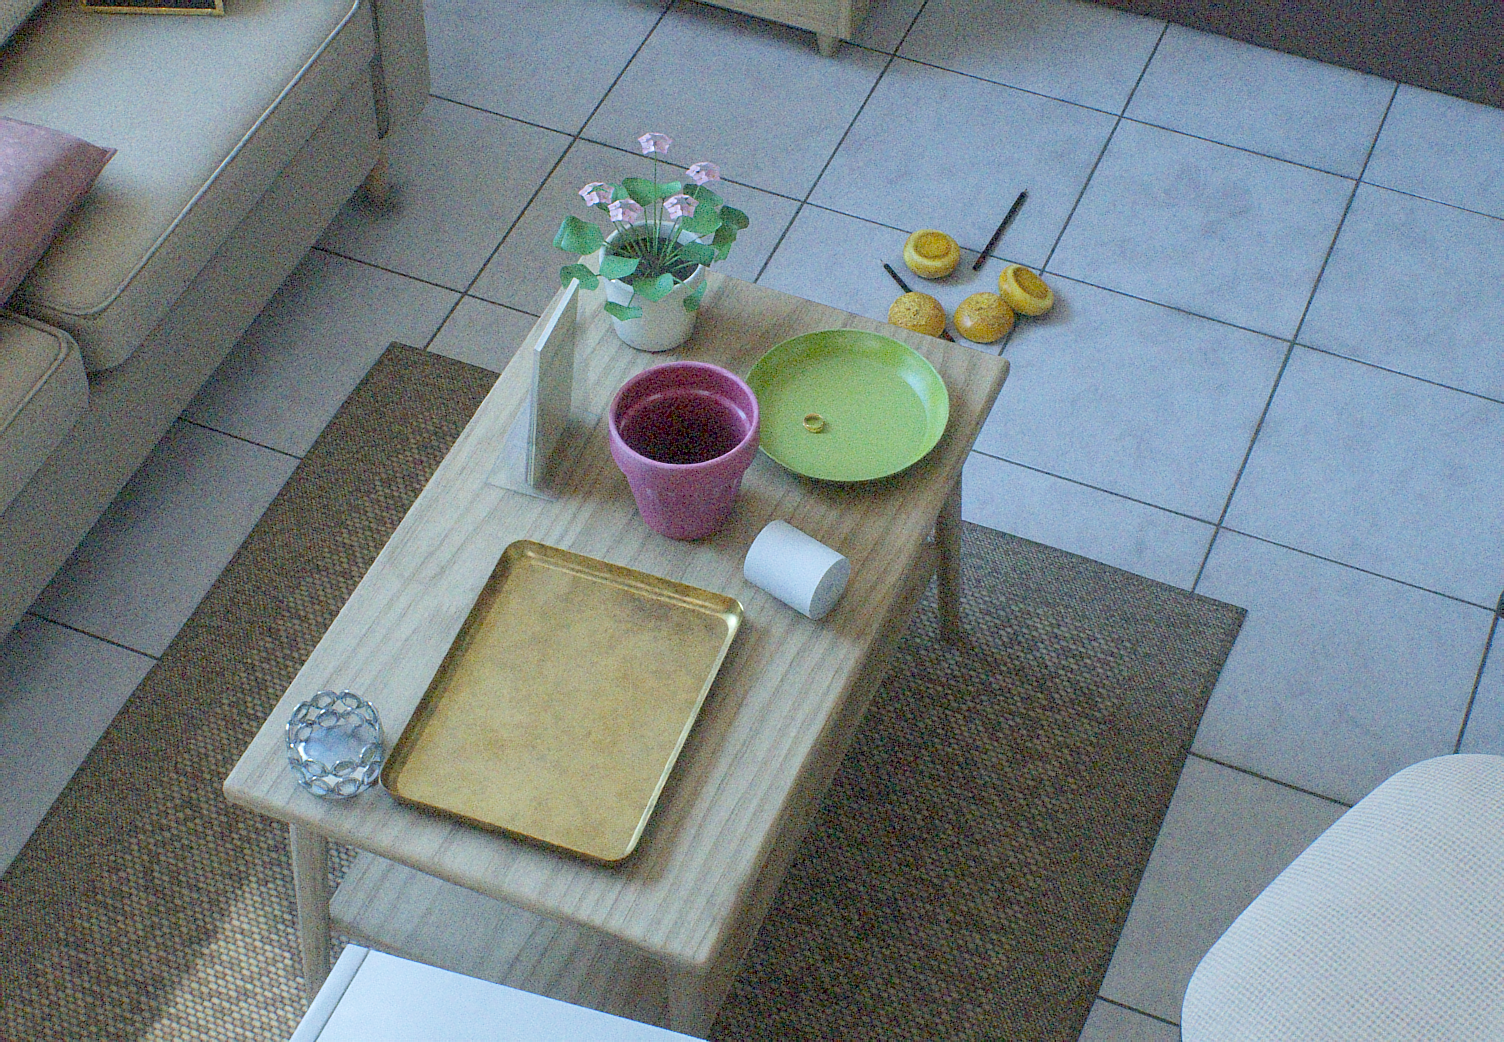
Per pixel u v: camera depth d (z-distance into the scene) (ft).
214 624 10.027
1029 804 9.497
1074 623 10.061
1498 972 7.072
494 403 8.878
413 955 8.429
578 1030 5.957
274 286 10.536
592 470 8.679
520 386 8.931
